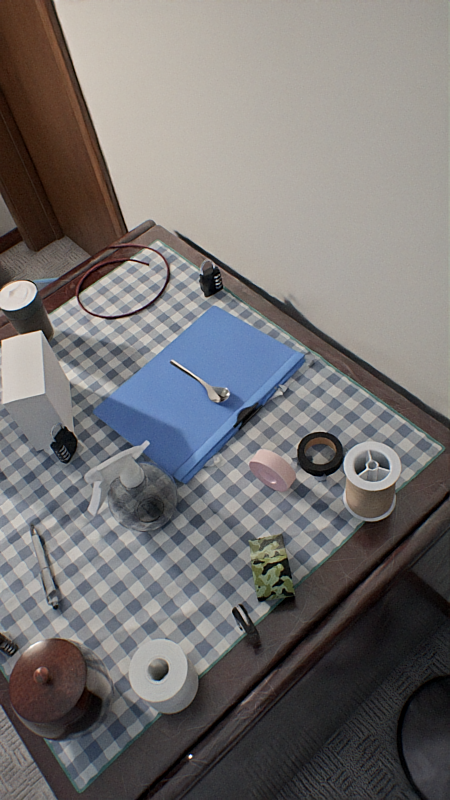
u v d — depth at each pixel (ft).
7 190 7.743
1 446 3.667
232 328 3.916
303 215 3.377
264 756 3.385
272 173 3.359
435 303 3.001
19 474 3.543
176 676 2.591
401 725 4.764
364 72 2.484
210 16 2.971
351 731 4.850
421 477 3.213
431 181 2.563
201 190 4.057
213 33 3.029
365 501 2.980
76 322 4.144
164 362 3.837
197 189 4.090
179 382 3.733
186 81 3.444
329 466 3.239
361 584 2.964
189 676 2.630
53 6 4.059
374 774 4.674
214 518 3.236
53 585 3.114
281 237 3.676
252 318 3.960
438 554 3.358
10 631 3.048
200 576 3.075
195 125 3.644
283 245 3.712
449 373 3.250
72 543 3.263
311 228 3.394
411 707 4.814
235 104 3.237
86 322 4.132
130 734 2.725
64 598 3.102
